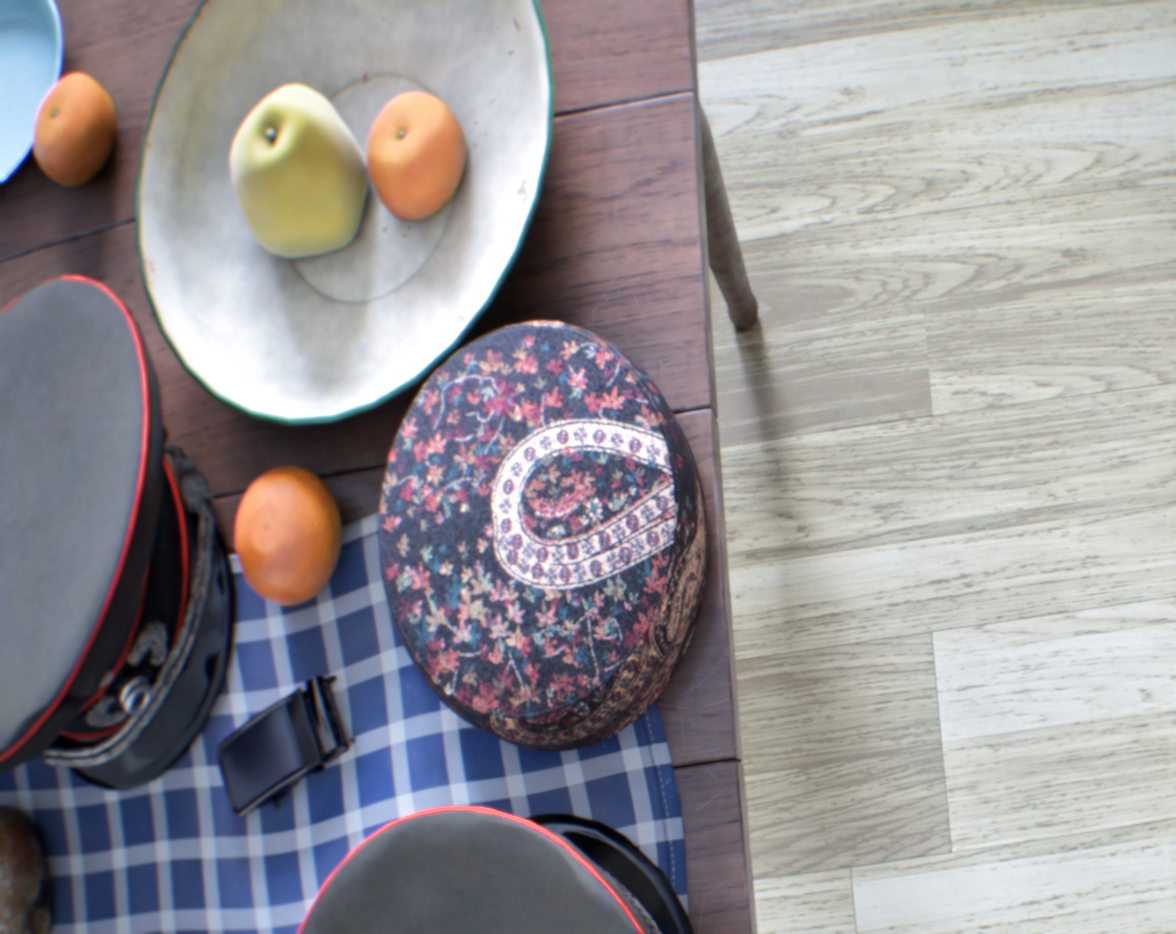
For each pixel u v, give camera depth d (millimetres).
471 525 789
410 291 887
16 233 910
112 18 928
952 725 1617
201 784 863
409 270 893
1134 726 1615
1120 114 1697
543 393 804
